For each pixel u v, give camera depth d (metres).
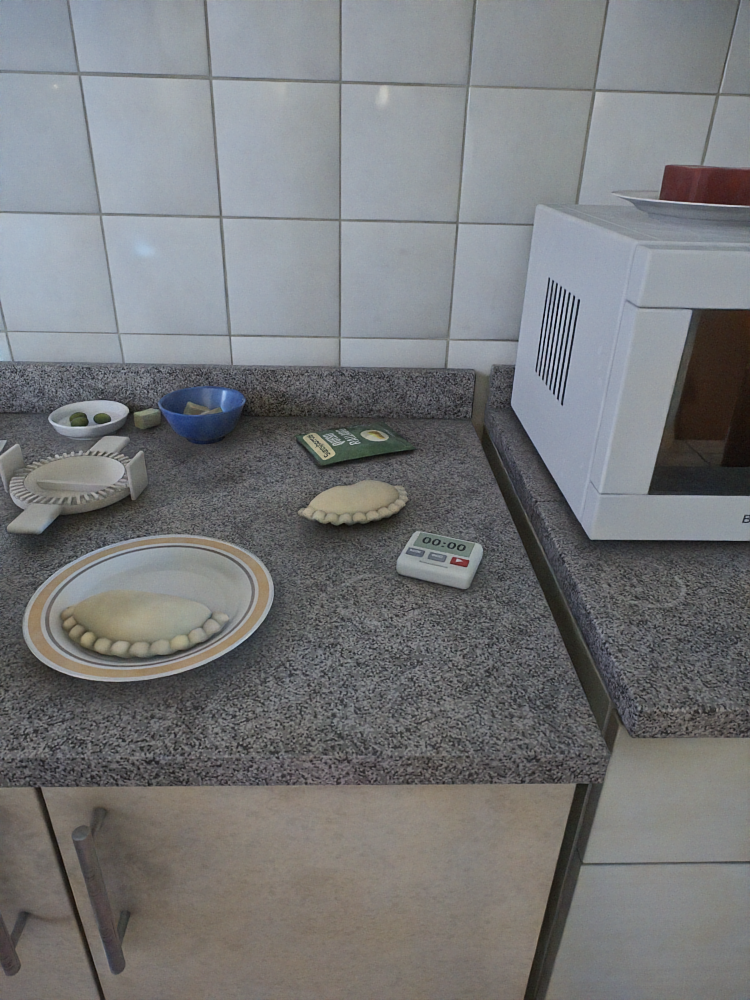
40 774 0.444
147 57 0.776
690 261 0.509
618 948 0.632
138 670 0.482
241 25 0.764
